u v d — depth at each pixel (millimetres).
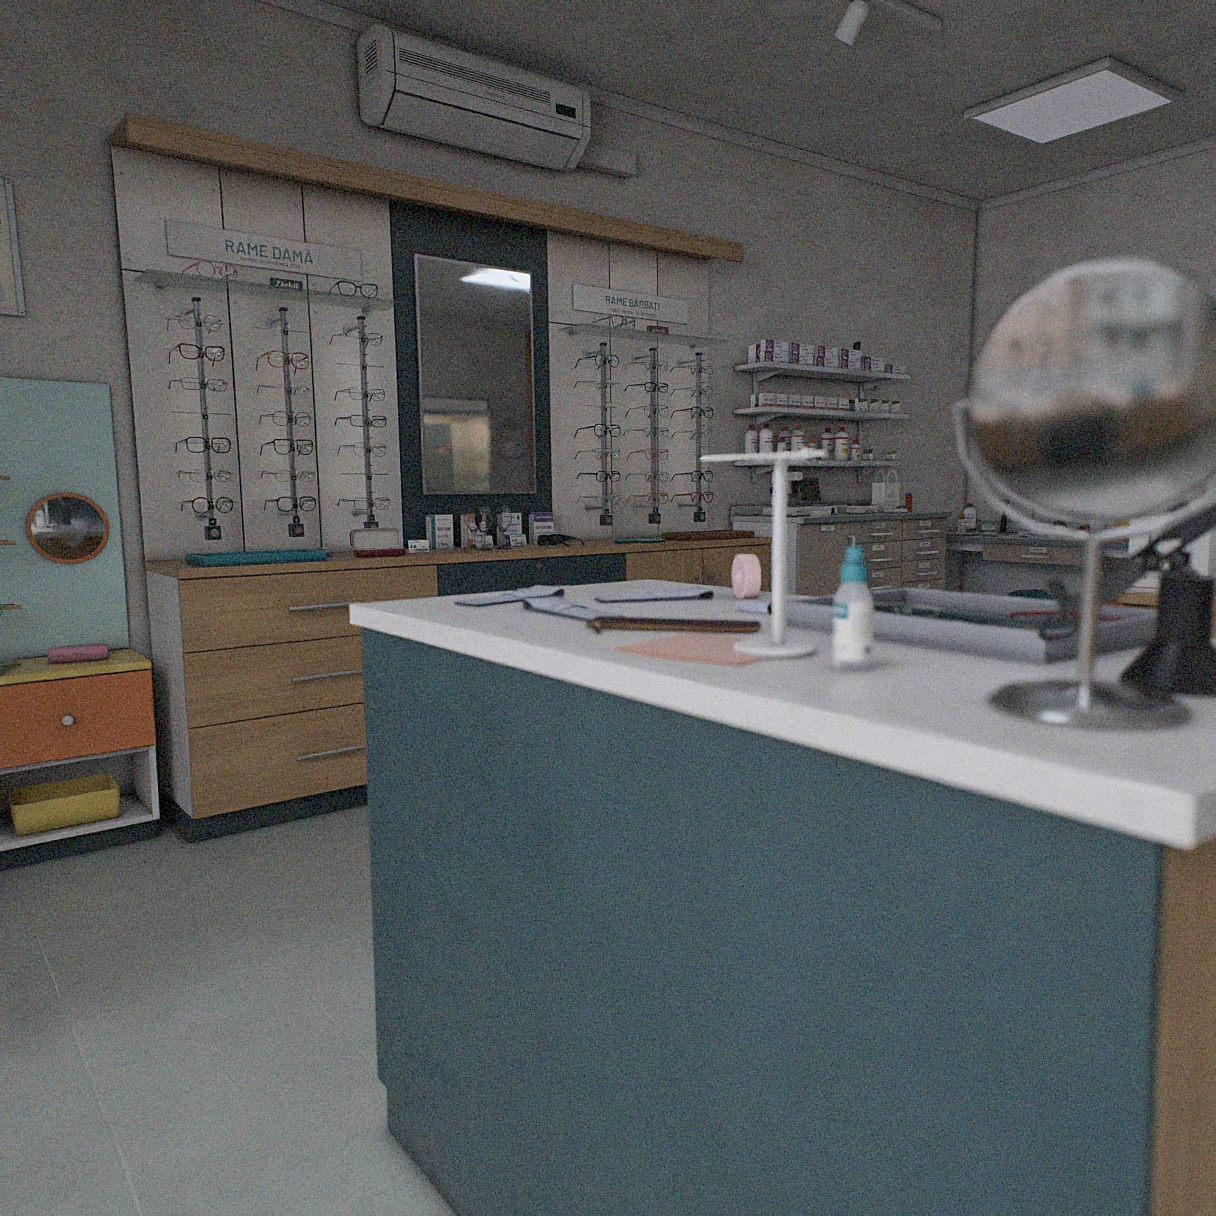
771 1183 844
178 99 3000
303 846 2828
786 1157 826
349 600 3027
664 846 924
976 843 654
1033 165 4902
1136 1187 590
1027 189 5271
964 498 5734
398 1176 1475
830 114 4179
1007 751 626
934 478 5537
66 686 2684
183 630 2739
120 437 2979
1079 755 616
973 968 664
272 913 2385
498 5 3224
